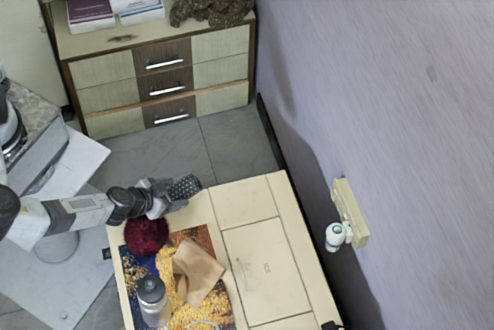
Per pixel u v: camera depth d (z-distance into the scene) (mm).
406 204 1548
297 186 2532
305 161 2339
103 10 2447
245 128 2829
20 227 1524
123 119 2721
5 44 2439
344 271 2166
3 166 1603
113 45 2421
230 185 2064
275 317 1838
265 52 2562
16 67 2547
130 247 1904
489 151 1145
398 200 1590
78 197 1656
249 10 2489
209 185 2684
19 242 1979
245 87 2760
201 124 2845
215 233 1978
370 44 1548
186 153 2768
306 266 1915
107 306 2423
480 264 1265
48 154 2008
